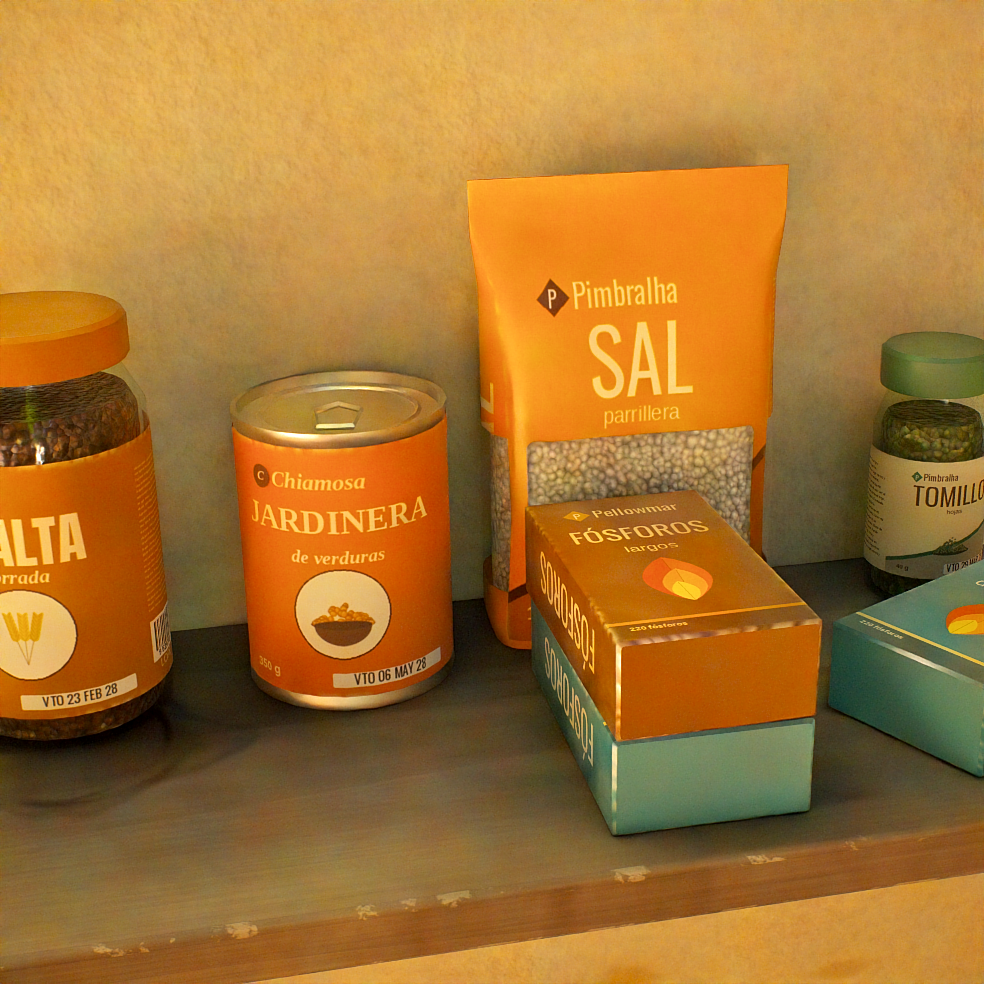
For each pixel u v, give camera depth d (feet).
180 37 1.796
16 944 1.425
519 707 1.816
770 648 1.526
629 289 1.844
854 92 1.983
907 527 1.998
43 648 1.688
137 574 1.728
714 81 1.941
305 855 1.547
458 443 2.031
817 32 1.948
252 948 1.449
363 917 1.465
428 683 1.855
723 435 1.902
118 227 1.852
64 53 1.776
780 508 2.159
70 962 1.415
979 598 1.809
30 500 1.631
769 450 2.126
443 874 1.512
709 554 1.681
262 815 1.615
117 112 1.809
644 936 2.353
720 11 1.914
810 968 2.440
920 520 1.988
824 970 2.447
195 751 1.738
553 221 1.842
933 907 2.450
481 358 1.881
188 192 1.855
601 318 1.841
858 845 1.556
